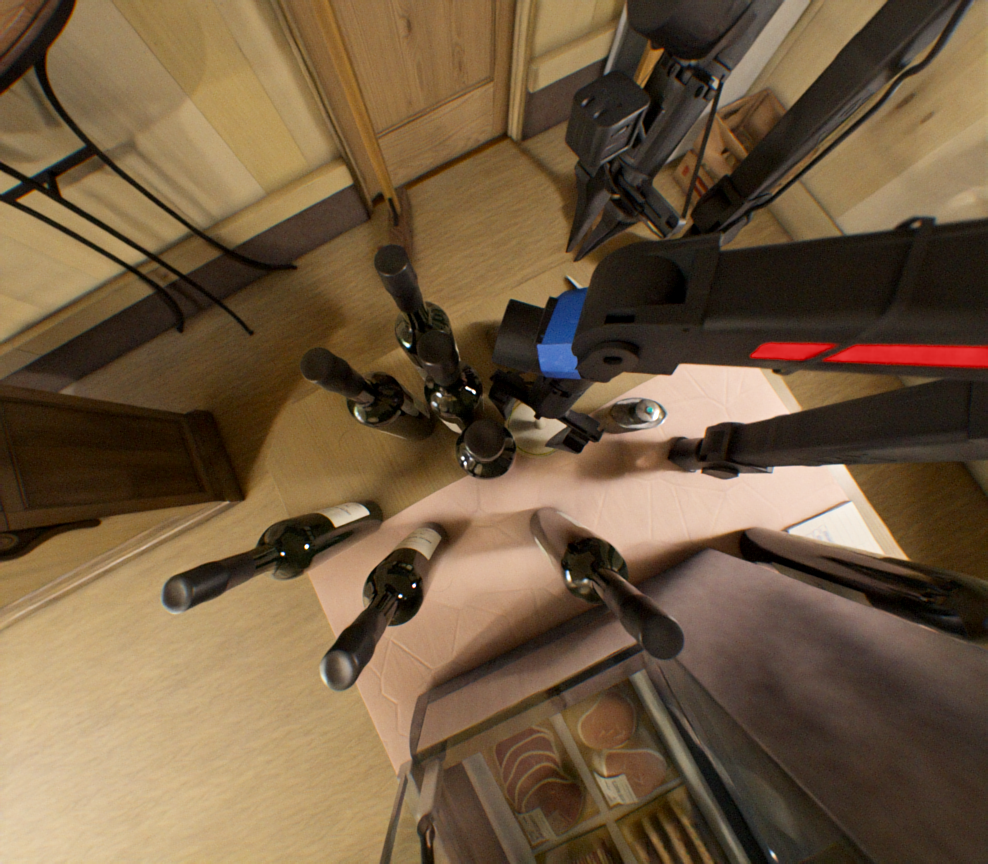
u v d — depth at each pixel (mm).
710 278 123
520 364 232
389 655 449
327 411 503
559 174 1324
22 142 711
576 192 1292
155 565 1231
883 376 1128
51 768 1158
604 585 216
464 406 278
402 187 1252
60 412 804
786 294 111
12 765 1170
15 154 722
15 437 696
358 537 385
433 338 188
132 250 1032
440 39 965
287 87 854
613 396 474
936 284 90
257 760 1112
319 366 192
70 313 1084
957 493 1061
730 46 160
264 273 1346
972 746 151
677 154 1245
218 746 1127
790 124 285
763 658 247
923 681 184
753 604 300
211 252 1132
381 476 484
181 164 894
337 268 1340
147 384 1337
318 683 1132
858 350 111
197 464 1128
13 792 1157
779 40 942
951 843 130
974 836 128
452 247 1314
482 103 1199
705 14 139
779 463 279
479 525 463
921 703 175
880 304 96
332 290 1328
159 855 1092
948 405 153
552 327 197
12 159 726
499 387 331
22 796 1152
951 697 171
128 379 1347
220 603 1194
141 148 822
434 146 1270
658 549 442
